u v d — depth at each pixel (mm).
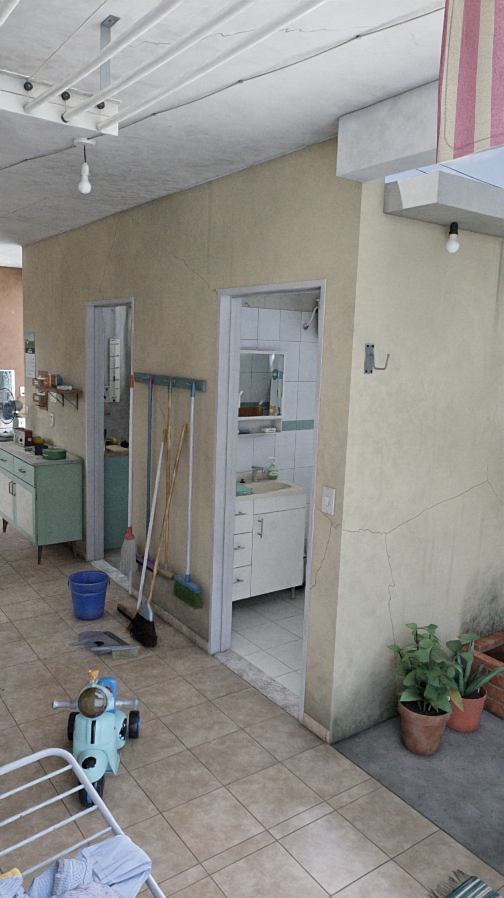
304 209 2952
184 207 3813
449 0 892
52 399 5916
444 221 2869
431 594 3324
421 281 2939
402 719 3011
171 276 3989
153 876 2250
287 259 3072
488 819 2584
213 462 3716
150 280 4218
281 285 3114
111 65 2134
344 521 2881
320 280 2888
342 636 2984
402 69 2086
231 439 3717
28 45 2010
